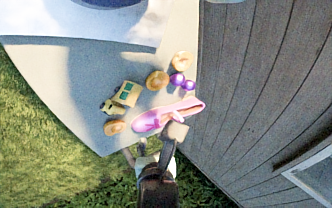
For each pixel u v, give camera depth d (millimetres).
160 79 347
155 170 149
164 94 419
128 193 1834
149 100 400
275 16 339
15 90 666
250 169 806
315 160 391
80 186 1643
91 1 141
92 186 1751
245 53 508
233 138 824
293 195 553
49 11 146
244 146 767
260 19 383
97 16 190
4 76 584
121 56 275
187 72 415
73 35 189
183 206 1630
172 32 303
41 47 181
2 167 806
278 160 583
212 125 957
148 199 106
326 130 350
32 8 130
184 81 371
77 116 298
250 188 896
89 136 353
